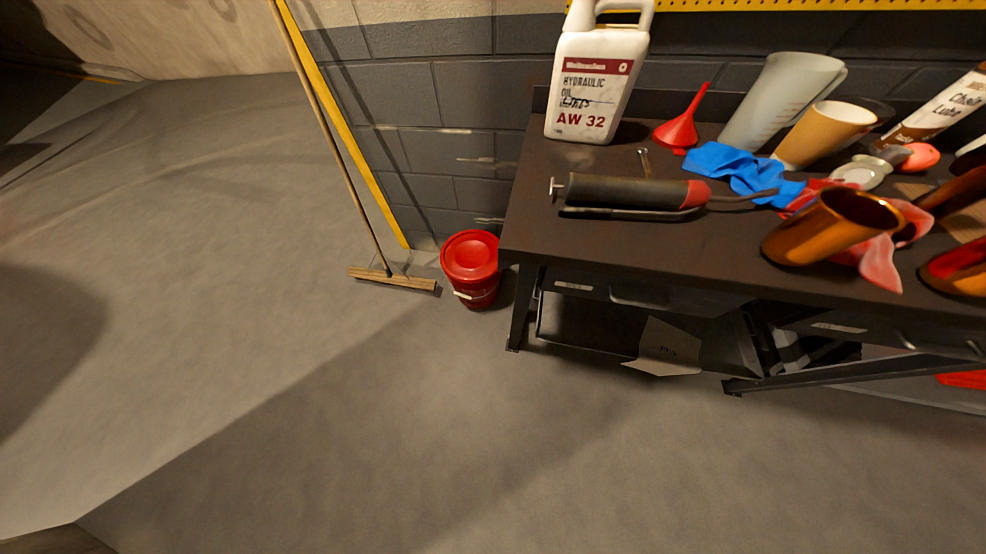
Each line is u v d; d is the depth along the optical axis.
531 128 0.672
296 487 0.960
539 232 0.457
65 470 1.041
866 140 0.545
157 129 3.312
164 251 1.827
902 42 0.444
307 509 0.919
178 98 4.049
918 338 0.421
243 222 1.936
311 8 0.622
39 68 4.957
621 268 0.412
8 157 3.323
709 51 0.526
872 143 0.533
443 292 1.421
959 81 0.417
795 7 0.433
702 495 0.854
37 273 1.817
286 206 2.001
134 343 1.390
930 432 0.884
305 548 0.856
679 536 0.802
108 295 1.621
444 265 1.063
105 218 2.164
